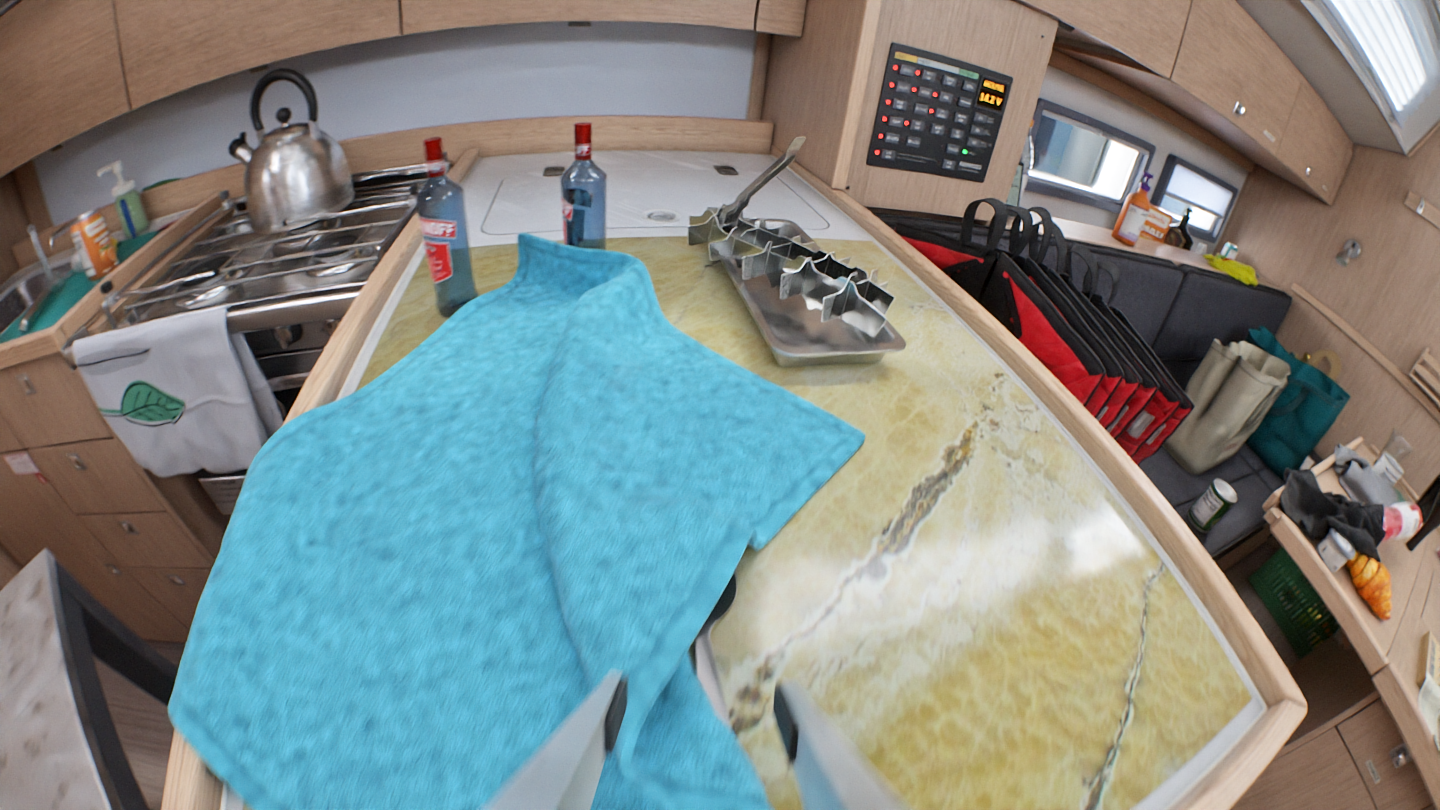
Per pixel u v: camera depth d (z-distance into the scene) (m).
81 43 0.328
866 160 0.769
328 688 0.180
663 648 0.195
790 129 0.891
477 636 0.216
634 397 0.355
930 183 0.819
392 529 0.252
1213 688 0.212
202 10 0.435
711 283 0.507
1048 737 0.201
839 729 0.206
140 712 0.668
